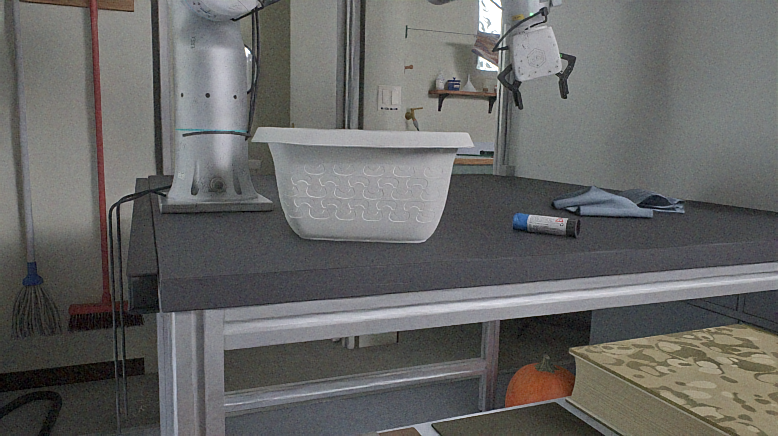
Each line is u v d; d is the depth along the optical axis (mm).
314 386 1945
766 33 1234
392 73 2784
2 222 2263
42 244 2326
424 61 4188
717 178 1351
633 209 1072
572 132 1801
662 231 926
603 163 1684
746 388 435
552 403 506
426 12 4140
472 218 1014
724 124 1330
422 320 681
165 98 2411
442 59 4239
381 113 2792
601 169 1692
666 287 831
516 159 2076
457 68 4296
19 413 2172
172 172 2495
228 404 1856
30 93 2237
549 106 1899
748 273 879
